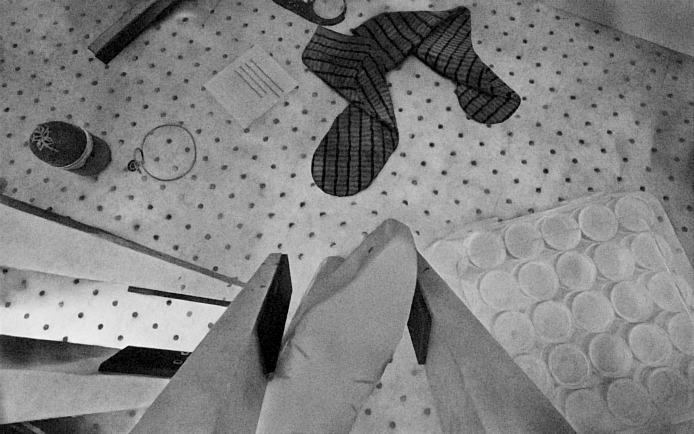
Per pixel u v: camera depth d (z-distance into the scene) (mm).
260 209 302
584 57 334
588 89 325
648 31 328
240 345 58
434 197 302
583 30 342
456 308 67
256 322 65
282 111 326
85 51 347
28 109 331
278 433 77
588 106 321
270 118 324
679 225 292
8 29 355
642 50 335
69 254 71
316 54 325
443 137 316
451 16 336
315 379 77
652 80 327
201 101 330
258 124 323
